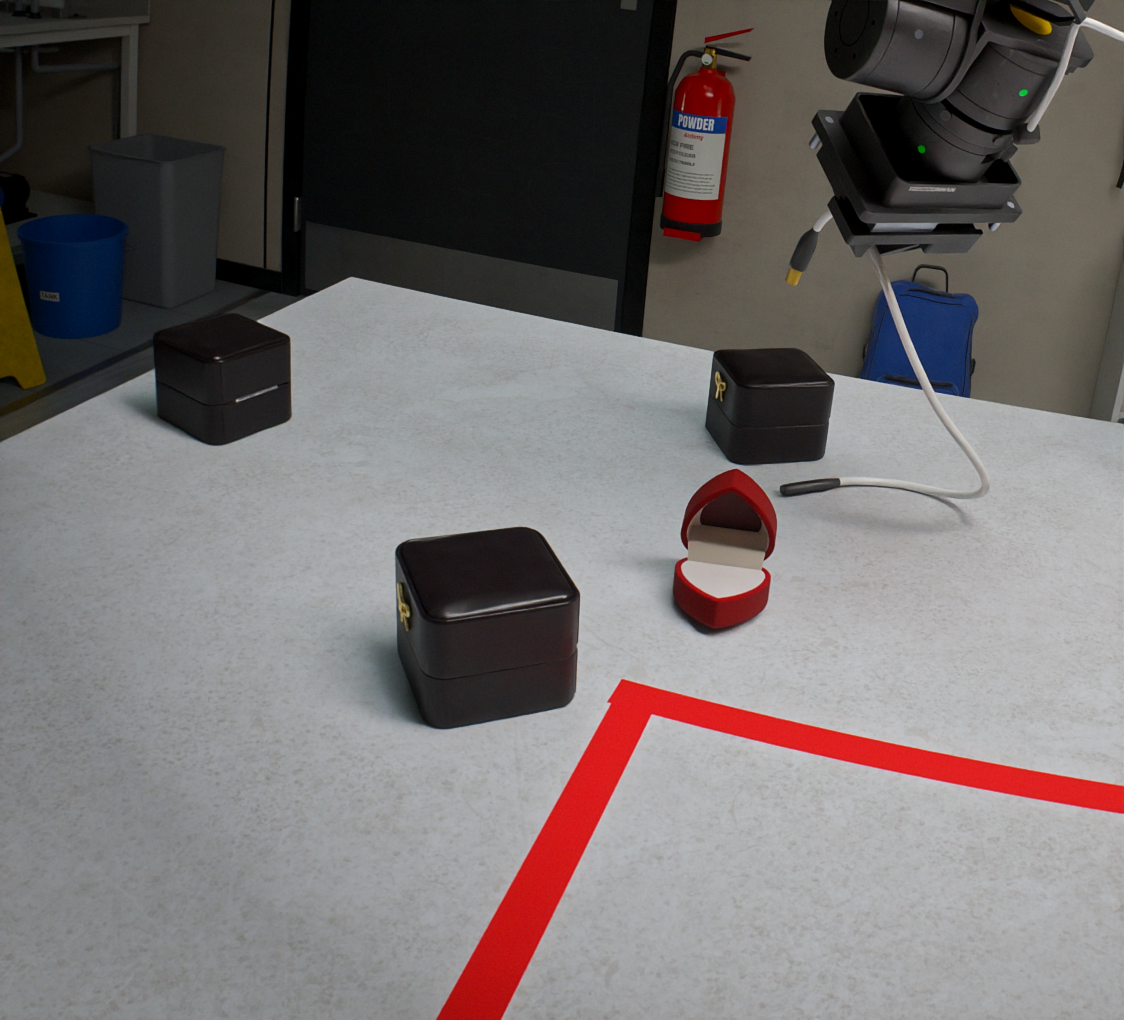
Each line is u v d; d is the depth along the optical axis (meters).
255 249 3.018
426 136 2.878
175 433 0.605
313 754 0.384
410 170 2.904
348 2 2.829
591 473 0.656
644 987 0.311
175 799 0.344
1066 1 0.491
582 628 0.501
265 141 2.945
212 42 2.904
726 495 0.558
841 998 0.318
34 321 2.454
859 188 0.548
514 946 0.317
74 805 0.329
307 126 2.919
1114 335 2.622
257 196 2.982
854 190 0.547
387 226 2.948
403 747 0.399
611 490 0.640
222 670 0.418
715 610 0.508
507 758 0.405
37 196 2.985
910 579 0.590
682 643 0.503
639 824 0.383
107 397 0.629
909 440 0.774
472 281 2.946
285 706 0.406
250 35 2.884
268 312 2.873
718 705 0.461
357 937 0.307
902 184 0.539
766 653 0.506
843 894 0.363
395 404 0.701
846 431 0.774
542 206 2.876
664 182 2.819
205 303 2.853
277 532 0.528
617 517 0.610
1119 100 2.637
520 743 0.415
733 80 2.743
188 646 0.427
